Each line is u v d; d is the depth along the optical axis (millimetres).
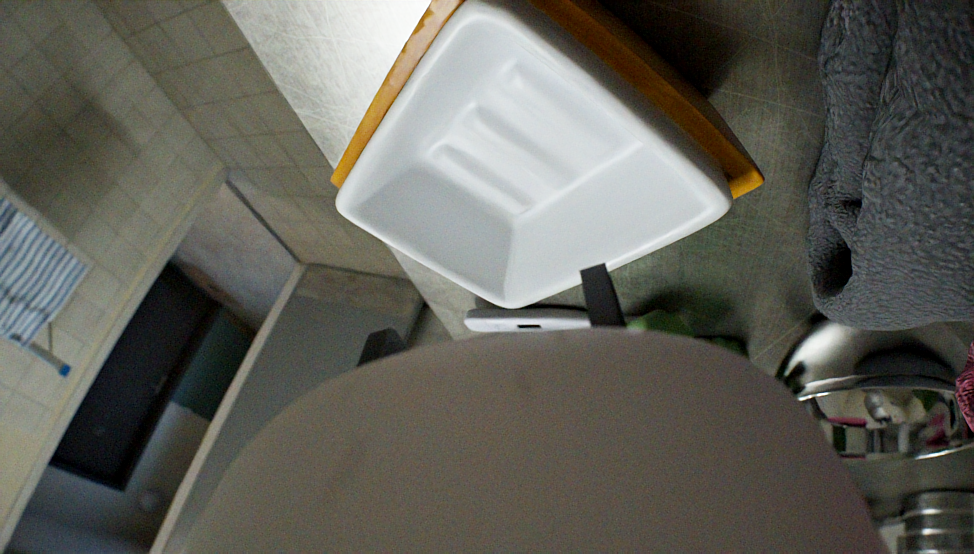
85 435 3357
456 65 114
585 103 138
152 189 1904
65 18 1432
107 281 1737
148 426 3891
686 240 207
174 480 4083
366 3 156
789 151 150
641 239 142
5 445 1331
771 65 128
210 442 2323
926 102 70
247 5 170
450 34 102
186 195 2071
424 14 114
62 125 1499
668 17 129
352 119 210
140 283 1878
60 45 1436
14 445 1363
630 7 130
